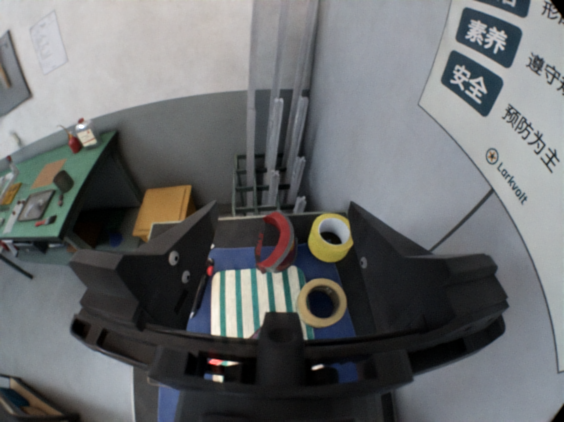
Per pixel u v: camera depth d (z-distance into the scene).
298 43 0.729
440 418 0.174
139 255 0.062
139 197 1.268
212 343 0.058
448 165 0.239
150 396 0.305
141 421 0.262
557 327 0.055
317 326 0.395
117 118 0.877
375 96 0.403
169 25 0.589
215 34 0.662
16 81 0.434
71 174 0.721
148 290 0.066
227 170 1.291
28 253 1.051
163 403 0.300
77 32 0.454
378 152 0.432
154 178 1.262
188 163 1.207
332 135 0.705
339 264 0.518
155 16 0.540
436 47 0.198
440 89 0.220
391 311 0.078
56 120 0.753
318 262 0.520
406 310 0.067
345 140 0.602
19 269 0.977
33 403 0.408
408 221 0.348
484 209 0.182
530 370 0.068
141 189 1.323
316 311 0.447
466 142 0.198
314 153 0.956
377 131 0.423
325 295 0.469
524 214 0.122
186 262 0.093
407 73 0.282
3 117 0.537
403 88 0.305
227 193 1.461
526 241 0.119
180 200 1.127
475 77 0.153
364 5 0.329
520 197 0.127
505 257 0.147
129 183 1.155
